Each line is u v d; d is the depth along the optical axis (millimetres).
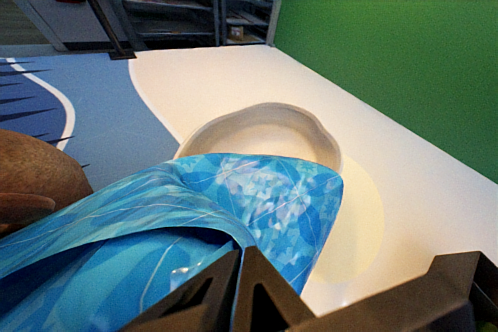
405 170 464
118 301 60
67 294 63
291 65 853
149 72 539
